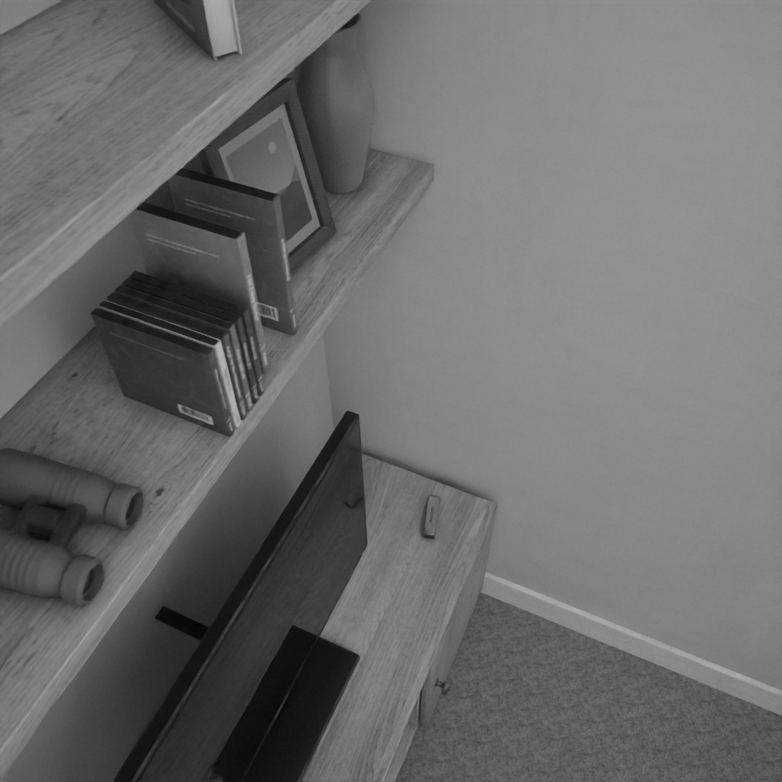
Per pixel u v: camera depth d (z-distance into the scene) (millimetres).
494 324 1366
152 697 1369
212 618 1510
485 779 1752
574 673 1915
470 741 1807
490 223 1216
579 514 1653
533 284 1265
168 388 789
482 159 1141
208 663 981
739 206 1022
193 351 719
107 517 704
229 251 742
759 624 1652
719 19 878
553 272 1230
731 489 1401
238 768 1222
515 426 1539
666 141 1003
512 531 1813
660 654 1886
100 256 895
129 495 708
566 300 1259
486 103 1075
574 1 931
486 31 1003
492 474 1687
